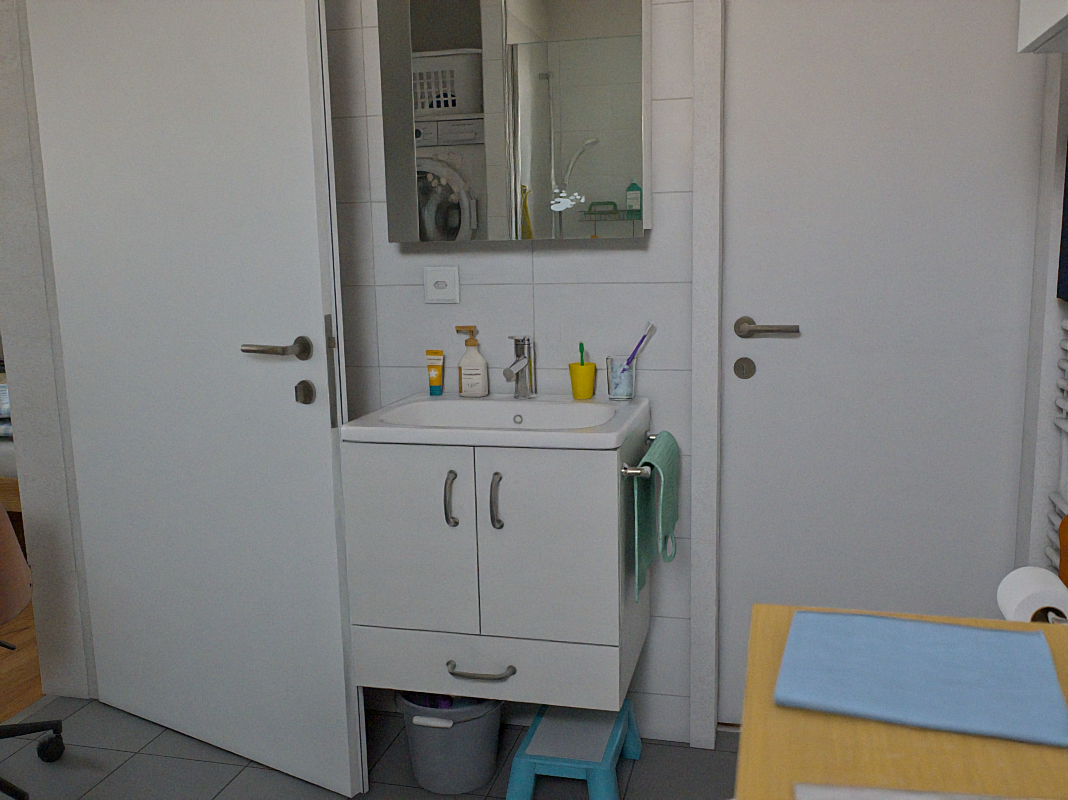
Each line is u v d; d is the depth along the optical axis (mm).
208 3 1986
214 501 2222
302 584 2105
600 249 2194
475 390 2248
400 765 2271
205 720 2370
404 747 2351
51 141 2342
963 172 2081
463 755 2122
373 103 2266
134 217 2218
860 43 2088
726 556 2351
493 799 2124
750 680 641
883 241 2144
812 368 2227
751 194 2195
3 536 1983
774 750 553
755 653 682
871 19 2075
